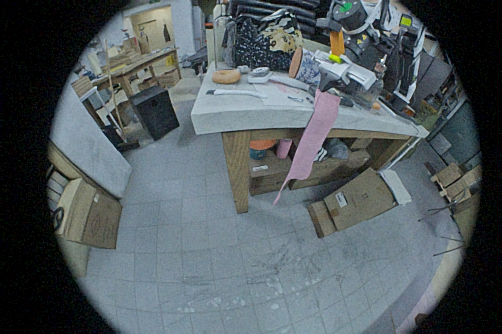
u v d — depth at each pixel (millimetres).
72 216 303
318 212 880
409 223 960
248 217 898
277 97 287
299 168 461
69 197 319
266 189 974
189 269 638
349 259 765
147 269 567
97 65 1304
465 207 463
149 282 523
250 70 437
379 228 920
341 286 650
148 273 554
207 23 2914
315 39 692
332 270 719
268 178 844
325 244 829
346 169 1033
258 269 703
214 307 530
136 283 490
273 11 422
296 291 635
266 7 417
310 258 767
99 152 572
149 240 680
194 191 956
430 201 1190
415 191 1261
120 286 435
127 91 898
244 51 401
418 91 540
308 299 604
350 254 787
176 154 1145
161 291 513
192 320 454
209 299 554
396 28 986
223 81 306
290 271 711
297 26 375
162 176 987
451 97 1592
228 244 773
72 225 290
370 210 629
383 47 263
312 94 310
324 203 927
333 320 509
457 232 864
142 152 1108
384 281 641
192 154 1167
